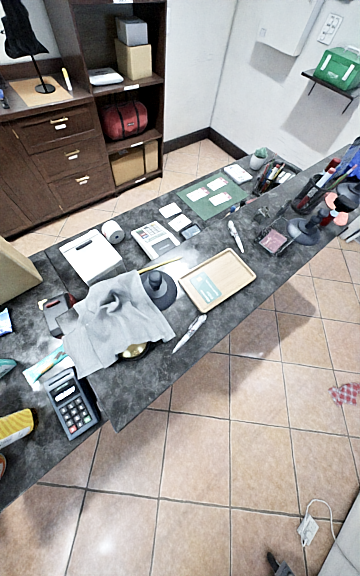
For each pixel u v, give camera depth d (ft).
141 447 3.754
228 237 1.818
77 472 3.514
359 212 2.160
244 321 5.105
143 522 3.310
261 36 5.338
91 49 4.492
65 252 1.854
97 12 4.133
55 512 3.269
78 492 3.400
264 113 6.613
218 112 7.901
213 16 5.531
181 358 1.300
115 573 3.037
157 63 4.693
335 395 4.490
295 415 4.239
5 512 3.217
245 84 6.594
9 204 4.705
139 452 3.718
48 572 2.982
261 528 3.409
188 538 3.275
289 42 4.975
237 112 7.305
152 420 3.963
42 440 1.542
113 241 2.383
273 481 3.707
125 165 6.121
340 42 4.568
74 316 1.360
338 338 5.134
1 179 4.231
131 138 5.729
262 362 4.678
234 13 5.809
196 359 1.306
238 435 3.982
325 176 1.727
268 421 4.142
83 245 1.874
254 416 4.159
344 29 4.426
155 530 3.285
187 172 7.689
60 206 5.568
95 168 5.376
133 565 3.089
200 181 3.160
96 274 1.812
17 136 3.860
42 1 3.639
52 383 1.581
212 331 1.402
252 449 3.899
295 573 3.209
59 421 1.605
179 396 4.198
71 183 5.287
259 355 4.746
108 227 2.275
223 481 3.642
